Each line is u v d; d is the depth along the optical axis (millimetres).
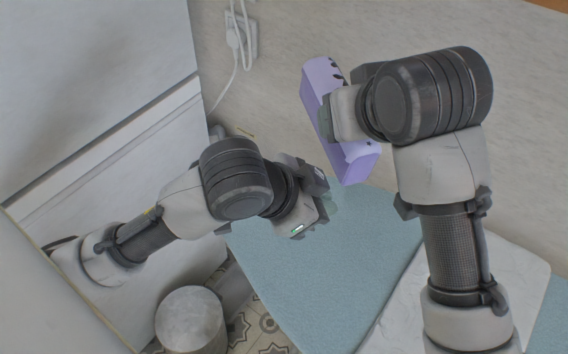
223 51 935
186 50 890
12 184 701
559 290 663
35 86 651
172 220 434
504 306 323
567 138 590
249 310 1528
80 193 839
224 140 428
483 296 330
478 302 336
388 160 833
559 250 719
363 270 677
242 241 705
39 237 806
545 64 547
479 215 322
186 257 1353
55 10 619
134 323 1282
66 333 109
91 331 110
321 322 621
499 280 669
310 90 536
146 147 934
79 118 749
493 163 691
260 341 1459
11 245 125
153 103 897
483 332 331
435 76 301
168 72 877
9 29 579
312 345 600
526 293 656
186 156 1077
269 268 675
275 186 457
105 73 749
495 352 334
